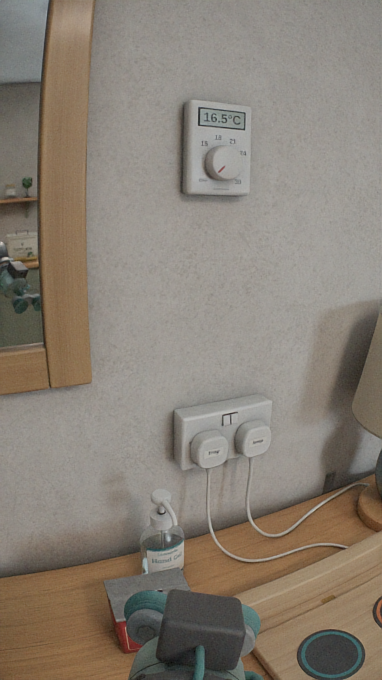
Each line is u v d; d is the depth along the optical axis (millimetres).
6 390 524
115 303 579
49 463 605
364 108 647
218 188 565
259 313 675
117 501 671
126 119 511
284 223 647
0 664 439
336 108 625
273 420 751
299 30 559
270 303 678
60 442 603
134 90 502
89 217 532
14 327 521
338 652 464
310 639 492
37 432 584
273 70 565
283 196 633
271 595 533
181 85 523
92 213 532
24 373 528
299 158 625
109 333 587
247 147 564
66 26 417
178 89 523
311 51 578
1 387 521
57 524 639
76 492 636
